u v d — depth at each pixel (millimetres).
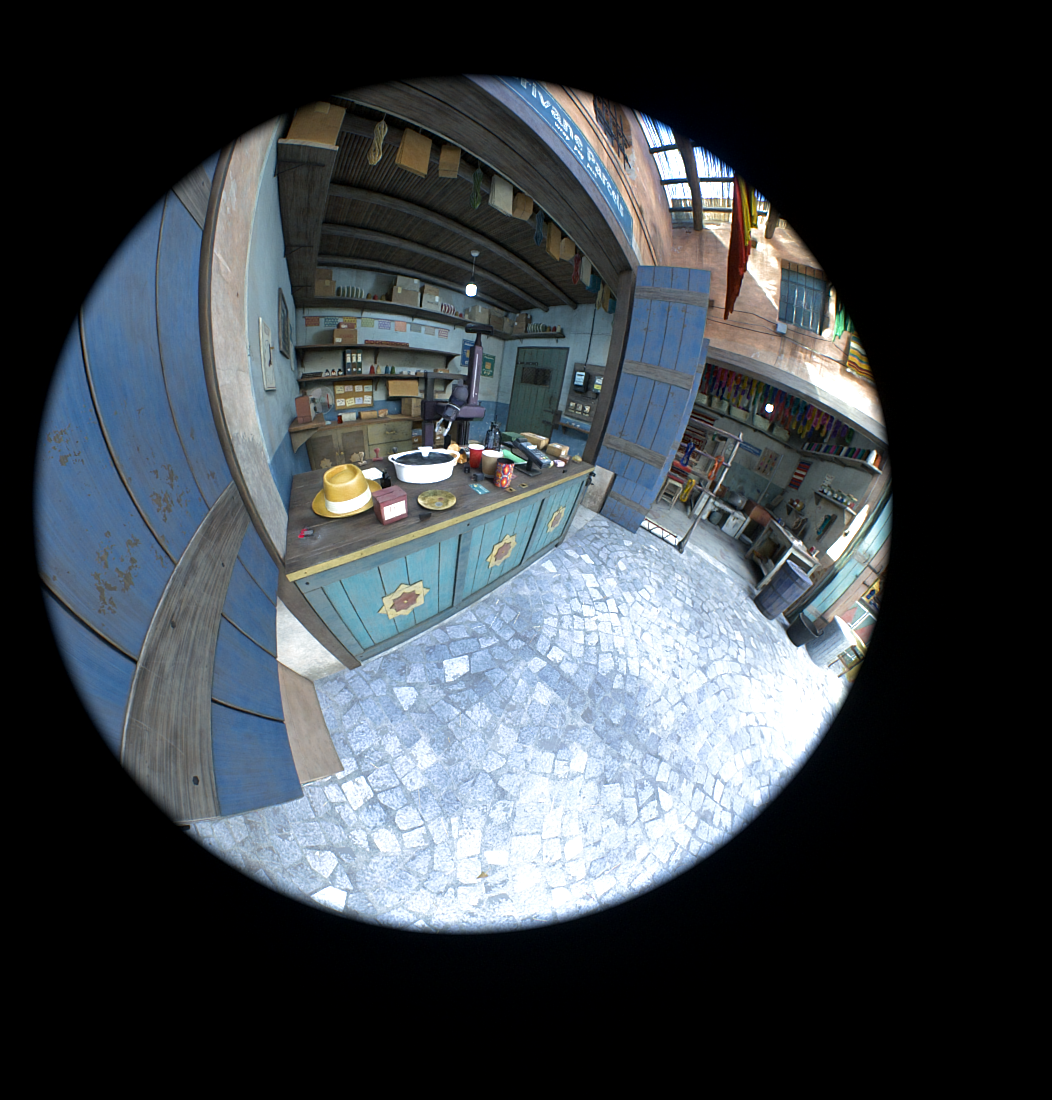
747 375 946
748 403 1704
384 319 1783
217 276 112
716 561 1681
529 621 1217
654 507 2854
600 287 1037
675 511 2829
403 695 785
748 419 1793
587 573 1592
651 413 957
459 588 1012
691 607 1182
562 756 532
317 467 1890
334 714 630
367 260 1158
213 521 186
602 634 1103
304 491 728
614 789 334
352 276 1325
